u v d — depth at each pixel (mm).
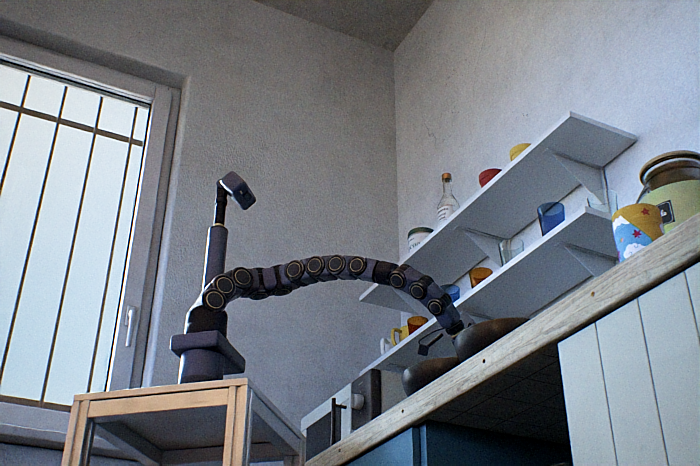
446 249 2670
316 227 3162
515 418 1733
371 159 3448
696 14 2120
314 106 3441
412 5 3578
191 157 3052
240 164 3137
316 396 2836
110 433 1874
